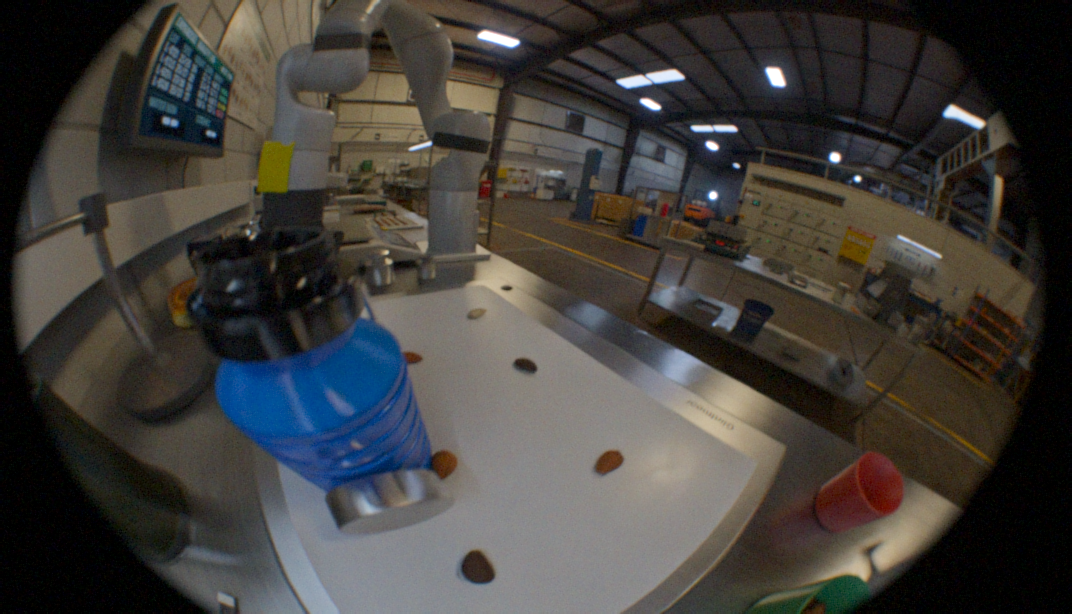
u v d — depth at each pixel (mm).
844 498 54
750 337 1580
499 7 4224
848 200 3117
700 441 148
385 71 6668
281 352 50
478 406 175
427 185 3645
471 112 396
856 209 3022
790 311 2594
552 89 10727
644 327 1988
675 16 3319
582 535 85
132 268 152
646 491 112
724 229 1648
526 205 9533
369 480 70
